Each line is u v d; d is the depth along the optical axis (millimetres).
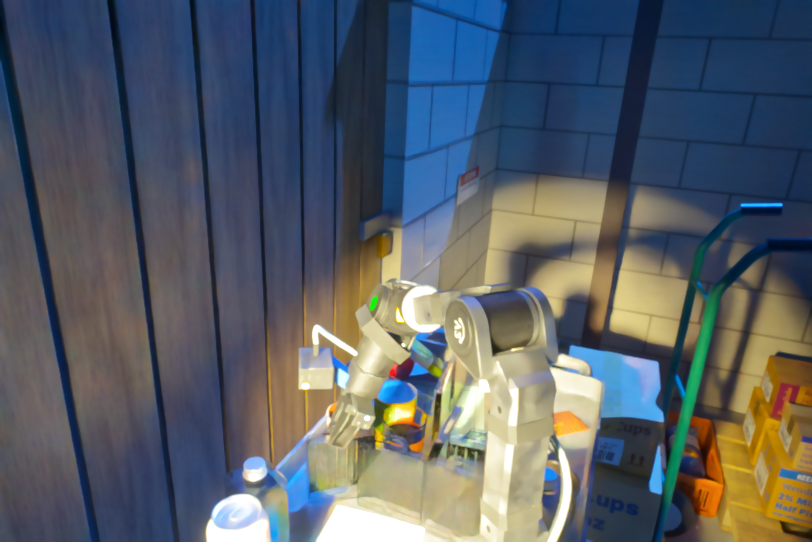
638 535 1419
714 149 2315
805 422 1756
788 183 2253
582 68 2410
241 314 1057
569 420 1093
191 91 844
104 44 696
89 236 722
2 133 601
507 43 2469
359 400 776
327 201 1294
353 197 1416
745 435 2165
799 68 2128
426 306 654
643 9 1973
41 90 632
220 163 931
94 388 769
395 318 726
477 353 516
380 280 1714
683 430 1316
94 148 707
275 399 1225
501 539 556
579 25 2365
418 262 1827
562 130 2516
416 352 1175
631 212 2511
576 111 2471
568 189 2584
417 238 1778
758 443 2000
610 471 1434
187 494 996
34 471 705
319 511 848
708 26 2197
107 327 773
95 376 768
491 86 2333
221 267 979
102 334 767
